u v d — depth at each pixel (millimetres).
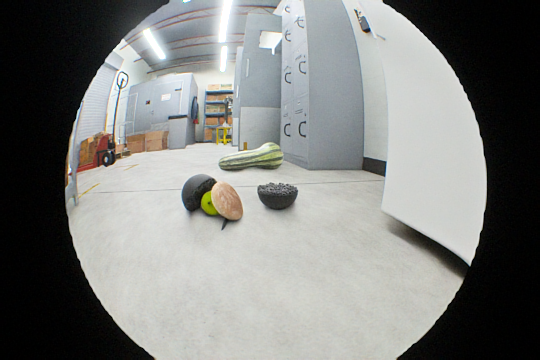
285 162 1618
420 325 108
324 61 1114
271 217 524
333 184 903
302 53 1151
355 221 493
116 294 152
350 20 1059
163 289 219
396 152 379
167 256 307
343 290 246
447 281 166
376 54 971
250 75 2109
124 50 2344
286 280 278
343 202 649
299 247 377
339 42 1099
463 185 186
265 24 1941
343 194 744
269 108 2266
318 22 1018
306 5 946
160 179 941
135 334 89
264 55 2079
